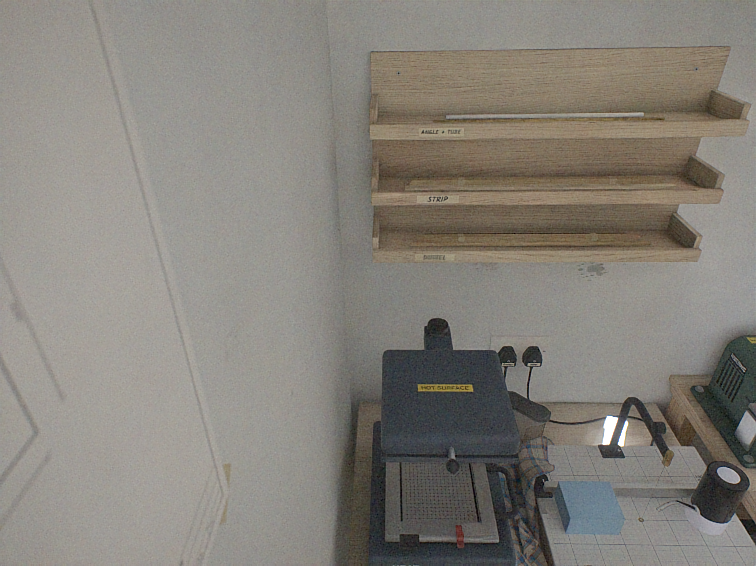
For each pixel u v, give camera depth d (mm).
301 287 619
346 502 1240
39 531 154
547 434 1267
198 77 289
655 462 1115
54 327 161
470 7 869
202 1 295
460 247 1018
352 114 969
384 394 840
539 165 1002
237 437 361
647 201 915
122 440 203
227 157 339
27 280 149
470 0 864
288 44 543
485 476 1002
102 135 190
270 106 461
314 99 728
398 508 947
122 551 203
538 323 1222
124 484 205
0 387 138
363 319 1227
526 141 977
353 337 1258
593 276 1149
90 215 182
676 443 1238
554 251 973
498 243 1015
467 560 892
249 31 393
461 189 954
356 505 1112
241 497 370
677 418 1281
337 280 1037
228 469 338
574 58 897
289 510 545
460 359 906
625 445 1235
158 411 235
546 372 1305
